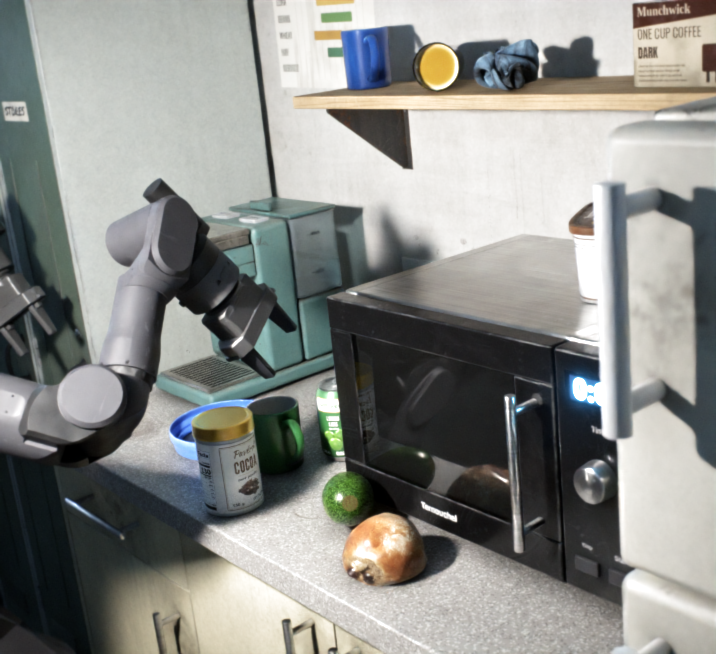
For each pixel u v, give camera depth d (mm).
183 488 1520
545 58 1579
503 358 1130
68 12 1835
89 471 1676
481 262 1433
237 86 2083
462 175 1777
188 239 1332
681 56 1232
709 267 727
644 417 806
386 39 1706
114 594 1847
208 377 1862
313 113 2044
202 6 2005
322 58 1978
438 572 1224
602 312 732
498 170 1711
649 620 857
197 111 2033
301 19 1996
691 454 781
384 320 1270
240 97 2092
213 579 1523
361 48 1690
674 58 1241
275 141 2165
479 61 1450
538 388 1101
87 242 1924
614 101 1254
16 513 2588
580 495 1064
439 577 1214
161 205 1315
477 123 1719
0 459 2574
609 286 722
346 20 1898
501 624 1110
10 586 2794
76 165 1888
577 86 1388
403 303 1284
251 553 1325
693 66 1223
